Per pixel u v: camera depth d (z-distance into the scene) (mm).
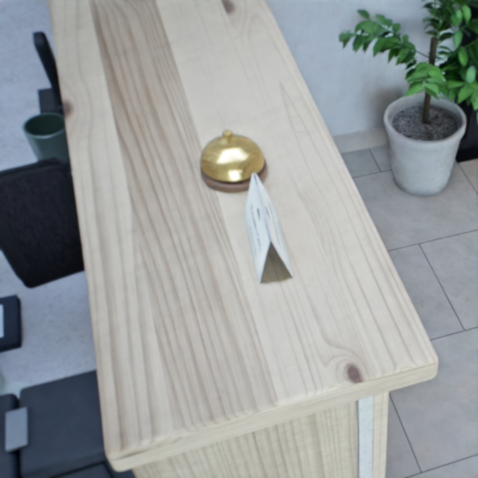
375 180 2648
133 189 939
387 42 2253
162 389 743
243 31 1201
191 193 939
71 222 1224
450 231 2488
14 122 1571
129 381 748
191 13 1228
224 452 802
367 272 861
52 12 1204
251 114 1056
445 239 2461
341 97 2569
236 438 790
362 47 2241
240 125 1038
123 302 816
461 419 1997
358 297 835
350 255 879
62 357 1183
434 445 1941
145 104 1058
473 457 1923
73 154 979
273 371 762
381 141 2769
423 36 2506
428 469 1895
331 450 888
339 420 841
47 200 1174
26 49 1750
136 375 753
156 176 957
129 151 988
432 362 783
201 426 719
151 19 1209
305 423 818
